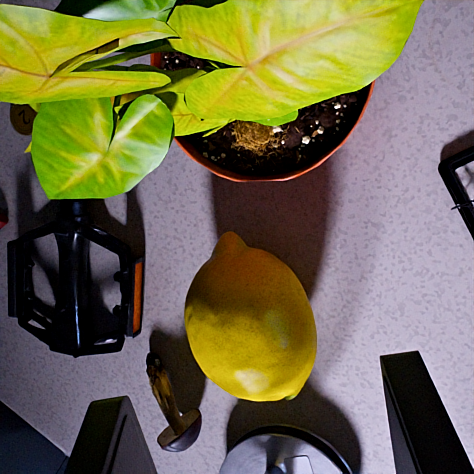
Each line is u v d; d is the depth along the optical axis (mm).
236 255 320
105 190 198
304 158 255
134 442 65
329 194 341
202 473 410
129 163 190
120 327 382
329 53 148
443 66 309
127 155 188
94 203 396
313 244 351
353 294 349
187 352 395
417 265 333
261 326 300
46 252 418
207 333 308
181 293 388
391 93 319
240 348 302
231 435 396
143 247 391
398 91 318
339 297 352
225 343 303
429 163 320
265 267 314
